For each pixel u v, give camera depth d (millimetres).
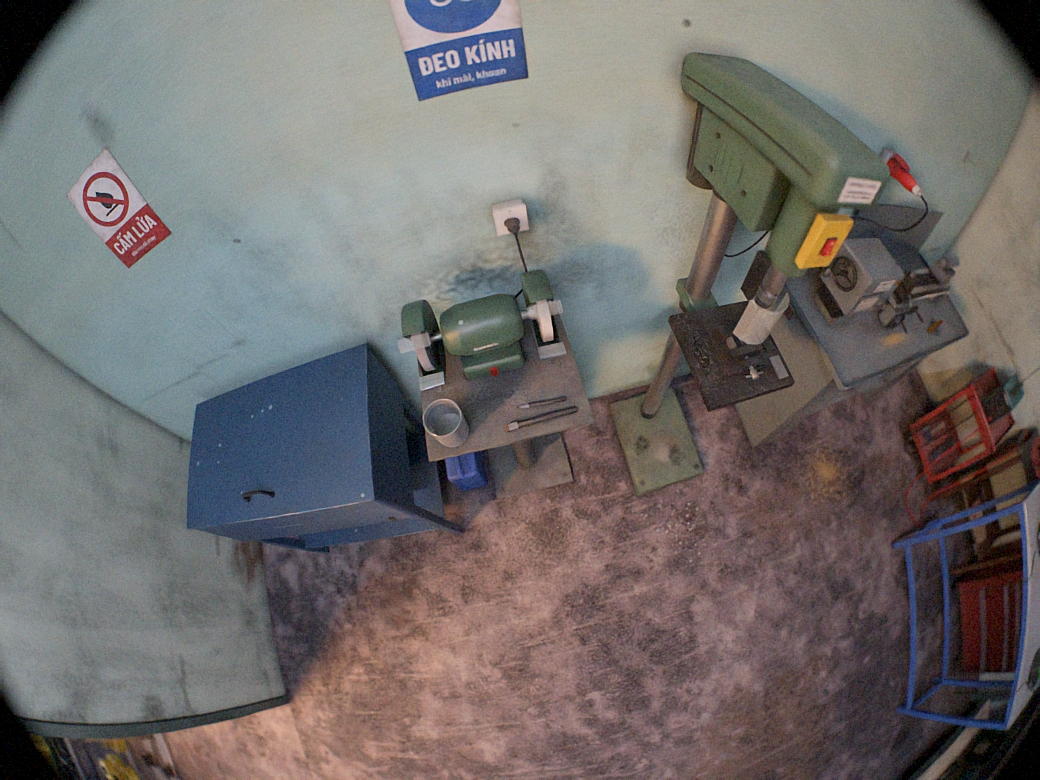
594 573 1534
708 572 1469
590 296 1177
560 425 922
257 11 263
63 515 535
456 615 1506
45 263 353
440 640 1461
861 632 1173
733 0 367
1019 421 801
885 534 1357
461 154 668
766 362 831
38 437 482
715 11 399
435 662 1416
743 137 487
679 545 1538
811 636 1240
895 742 742
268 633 1451
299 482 902
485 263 964
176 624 905
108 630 550
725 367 838
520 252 792
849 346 997
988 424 878
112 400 898
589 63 523
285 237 712
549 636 1436
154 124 331
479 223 843
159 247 566
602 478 1704
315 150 560
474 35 442
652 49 495
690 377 1860
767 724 1086
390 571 1609
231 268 720
